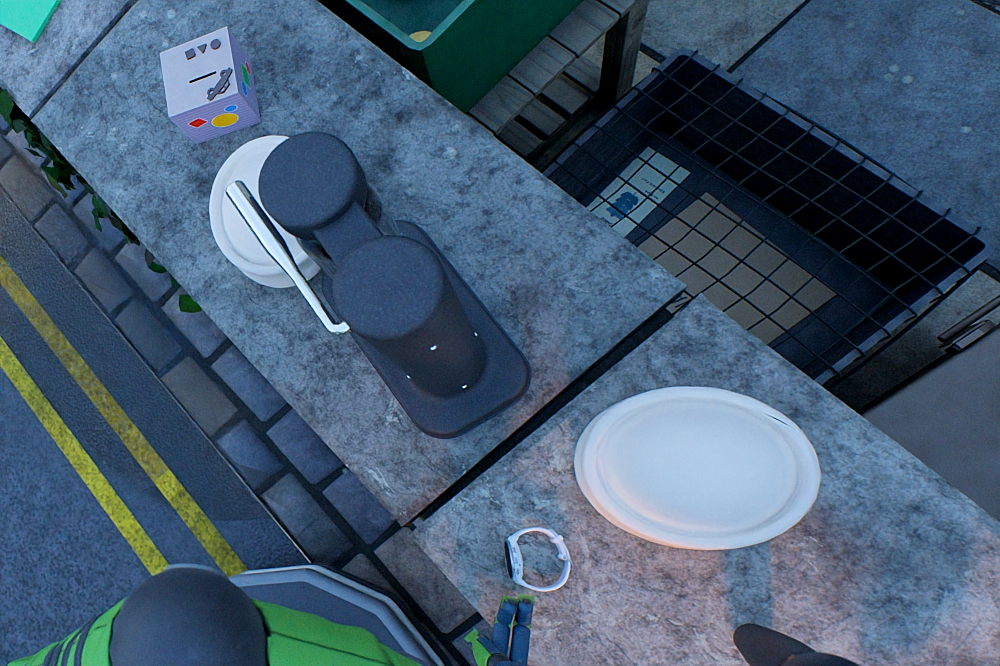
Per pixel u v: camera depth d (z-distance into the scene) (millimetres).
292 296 1124
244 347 1149
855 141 1632
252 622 522
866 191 1396
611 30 1536
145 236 1244
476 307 984
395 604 1725
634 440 845
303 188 695
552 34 1431
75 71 1362
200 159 1221
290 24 1190
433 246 1020
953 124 1568
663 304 936
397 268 635
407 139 1087
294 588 1738
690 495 805
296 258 1050
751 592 851
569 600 924
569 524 935
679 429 820
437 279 622
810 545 835
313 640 540
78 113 1336
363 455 1050
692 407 837
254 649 513
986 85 1556
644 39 1832
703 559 874
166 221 1231
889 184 1334
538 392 970
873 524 817
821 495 838
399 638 1631
